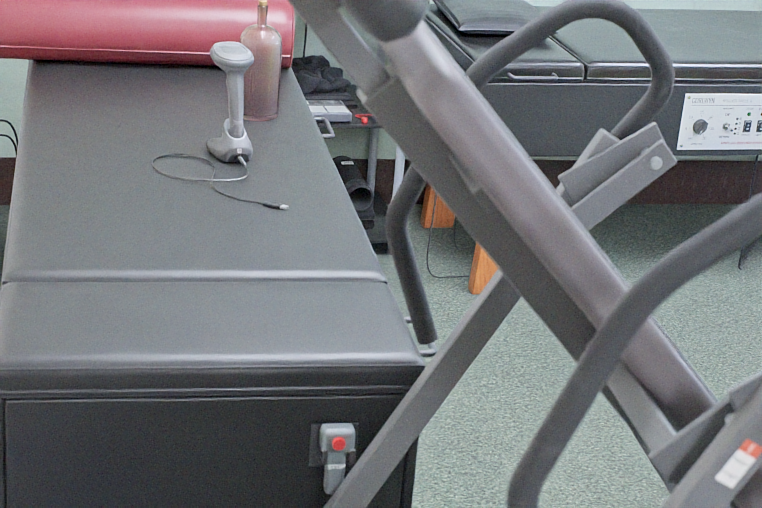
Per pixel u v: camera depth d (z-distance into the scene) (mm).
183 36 3470
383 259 4309
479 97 1491
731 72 4009
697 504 1492
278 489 2254
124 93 3310
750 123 4071
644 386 1632
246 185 2832
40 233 2538
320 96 4290
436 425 3426
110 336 2196
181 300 2333
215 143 2960
